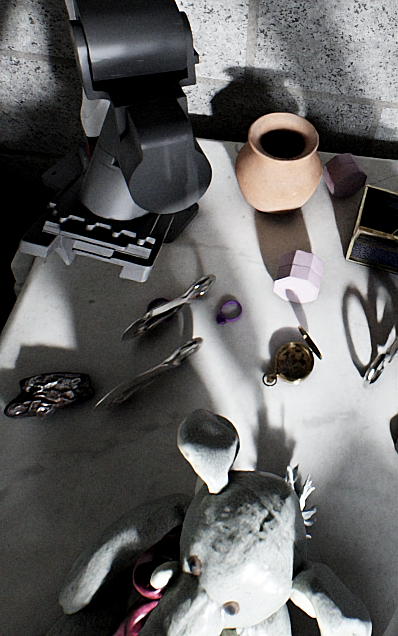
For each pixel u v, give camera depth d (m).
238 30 0.874
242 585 0.407
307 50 0.909
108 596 0.491
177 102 0.436
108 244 0.465
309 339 0.666
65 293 0.695
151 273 0.737
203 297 0.730
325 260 0.810
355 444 0.653
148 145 0.398
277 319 0.733
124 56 0.425
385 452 0.655
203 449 0.435
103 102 0.662
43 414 0.591
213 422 0.465
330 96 0.980
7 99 0.937
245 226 0.818
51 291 0.693
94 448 0.595
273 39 0.890
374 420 0.676
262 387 0.672
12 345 0.644
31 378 0.610
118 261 0.471
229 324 0.714
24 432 0.592
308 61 0.924
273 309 0.741
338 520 0.600
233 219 0.821
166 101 0.435
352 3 0.855
